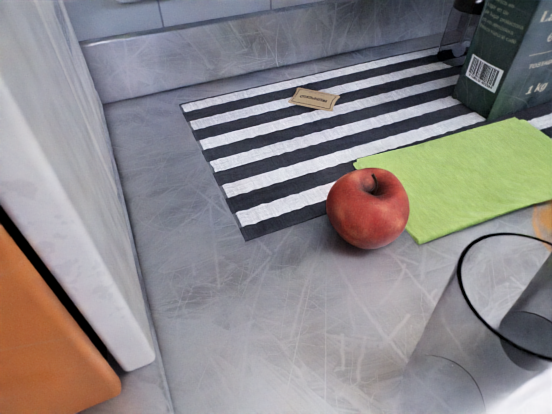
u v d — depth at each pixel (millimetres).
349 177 335
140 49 496
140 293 263
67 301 192
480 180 418
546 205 396
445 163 436
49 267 156
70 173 158
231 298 323
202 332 302
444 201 396
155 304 319
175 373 281
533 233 370
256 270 342
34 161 124
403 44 651
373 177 324
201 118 500
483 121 496
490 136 470
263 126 488
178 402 267
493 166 433
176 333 302
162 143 466
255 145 462
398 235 336
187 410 264
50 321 162
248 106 519
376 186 330
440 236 365
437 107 518
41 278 155
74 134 199
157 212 389
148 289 328
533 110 513
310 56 605
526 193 403
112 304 186
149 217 384
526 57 436
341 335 301
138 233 370
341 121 496
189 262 347
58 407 207
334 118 500
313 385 275
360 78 571
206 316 311
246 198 401
